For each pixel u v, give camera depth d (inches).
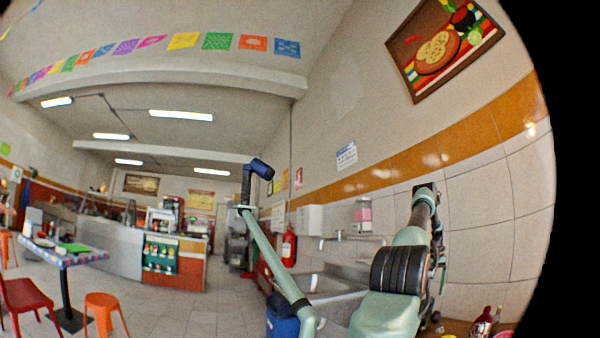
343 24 45.44
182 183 285.50
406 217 25.59
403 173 27.55
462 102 13.66
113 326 39.47
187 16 49.40
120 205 255.06
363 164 40.41
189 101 104.91
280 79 76.88
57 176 128.48
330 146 57.15
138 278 95.02
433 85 18.56
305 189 73.52
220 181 297.93
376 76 34.51
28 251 43.84
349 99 46.81
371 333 4.50
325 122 61.34
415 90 23.25
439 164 19.39
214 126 134.57
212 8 47.06
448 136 17.35
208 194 288.85
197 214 277.78
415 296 4.74
